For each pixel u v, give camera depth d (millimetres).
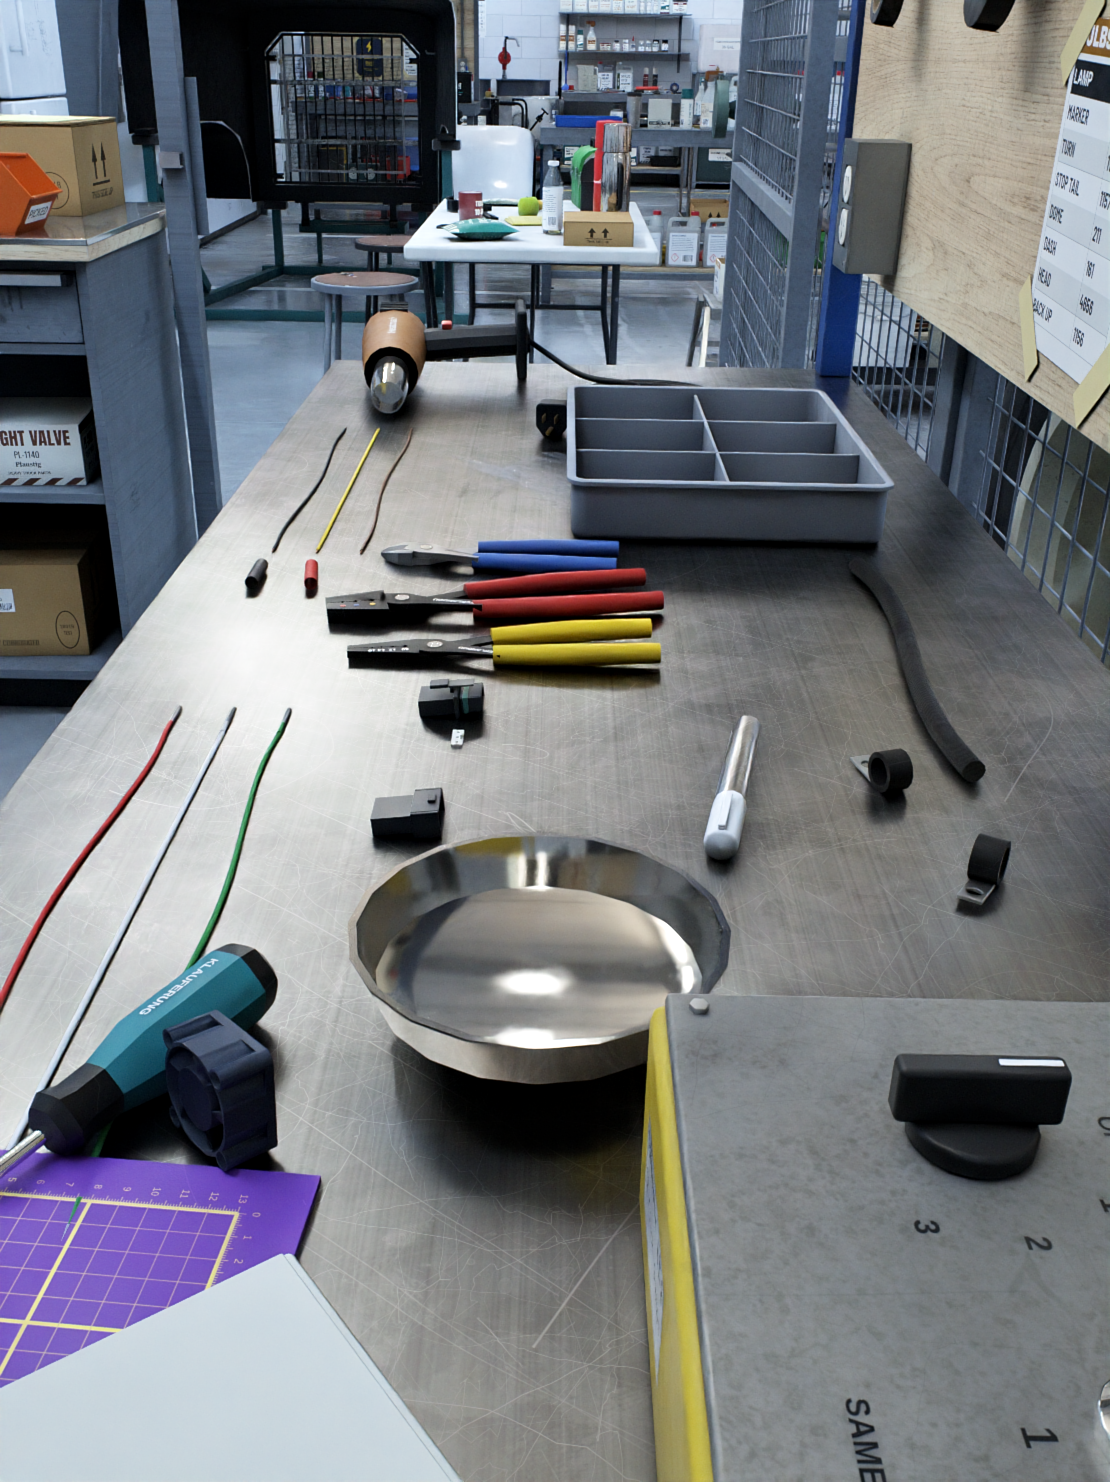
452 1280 441
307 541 1104
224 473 4611
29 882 647
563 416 1404
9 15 4872
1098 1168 356
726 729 807
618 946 587
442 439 1402
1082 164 877
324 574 1035
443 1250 452
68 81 6287
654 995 557
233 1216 460
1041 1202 345
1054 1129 369
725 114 5832
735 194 2821
